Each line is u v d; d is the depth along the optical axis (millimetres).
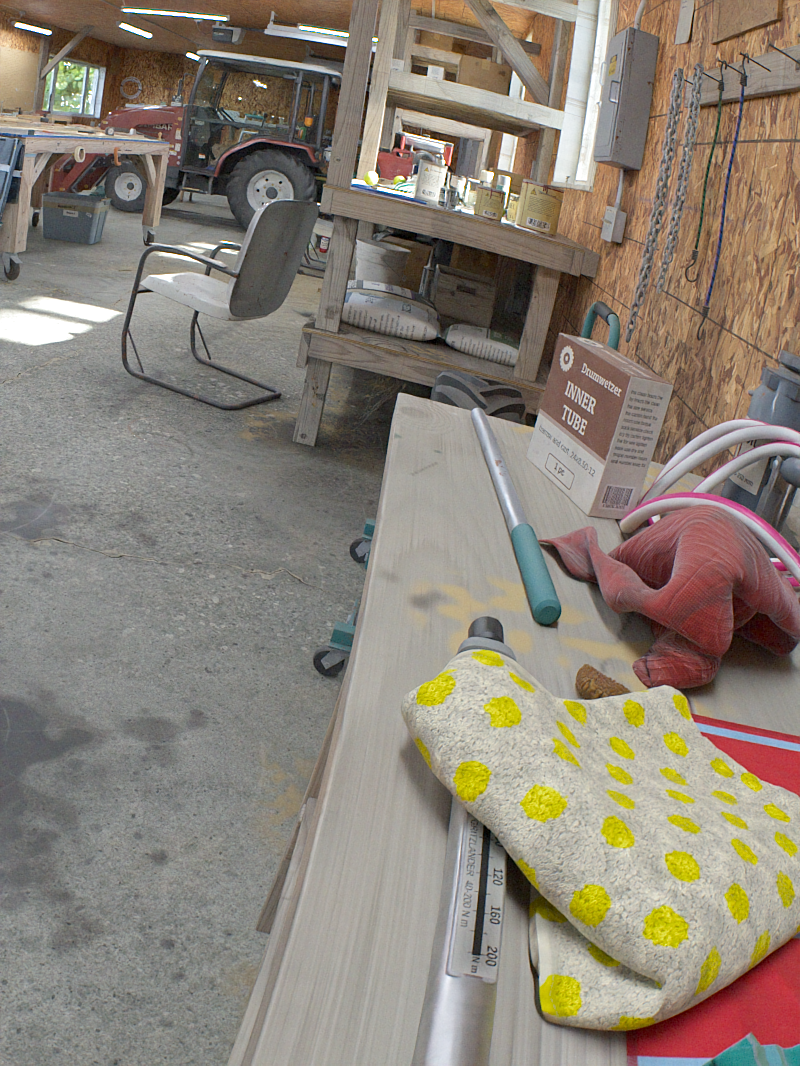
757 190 1245
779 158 1135
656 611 428
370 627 464
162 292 3575
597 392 655
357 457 3208
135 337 4373
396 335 3152
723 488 698
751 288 1261
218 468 2925
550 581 501
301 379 4080
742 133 1321
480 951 235
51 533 2349
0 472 2666
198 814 1450
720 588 399
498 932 243
